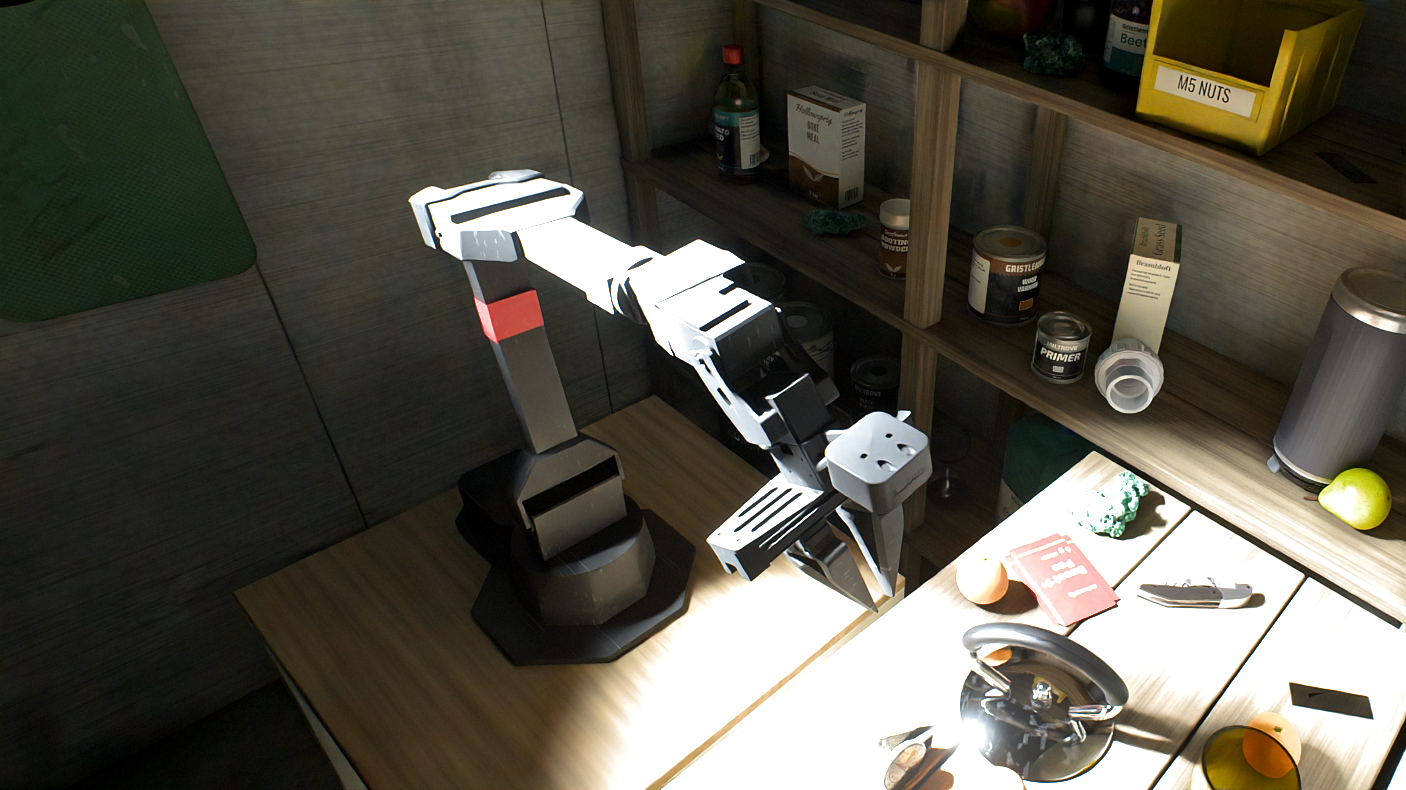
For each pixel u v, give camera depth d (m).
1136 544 0.967
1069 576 0.910
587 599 0.850
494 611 0.871
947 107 1.094
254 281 1.286
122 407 1.234
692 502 1.039
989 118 1.436
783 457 0.547
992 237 1.279
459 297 1.531
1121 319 1.186
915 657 0.811
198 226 1.140
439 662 0.827
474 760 0.755
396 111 1.332
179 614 1.406
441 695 0.800
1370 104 1.048
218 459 1.351
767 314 0.526
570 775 0.753
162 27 1.100
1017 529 0.965
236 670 1.514
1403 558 0.982
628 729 0.794
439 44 1.338
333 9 1.220
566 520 0.841
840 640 0.925
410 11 1.290
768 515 0.532
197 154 1.114
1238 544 0.986
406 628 0.853
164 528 1.337
